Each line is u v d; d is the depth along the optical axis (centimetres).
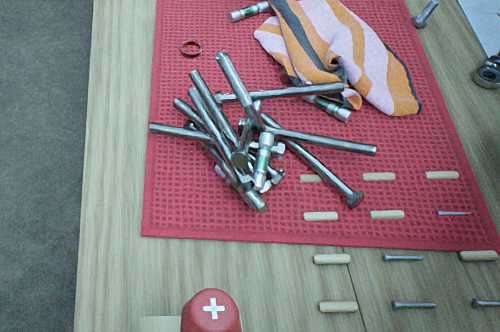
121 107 64.1
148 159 58.6
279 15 70.0
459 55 68.1
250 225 53.1
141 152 59.8
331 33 68.7
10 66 183.2
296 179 56.4
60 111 169.4
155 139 60.4
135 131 61.7
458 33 70.7
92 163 59.0
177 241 52.6
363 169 57.0
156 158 58.7
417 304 47.5
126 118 63.0
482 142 59.2
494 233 51.8
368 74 63.3
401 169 56.8
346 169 57.0
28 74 180.5
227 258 51.3
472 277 49.4
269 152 54.1
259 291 49.2
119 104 64.5
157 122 62.0
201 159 58.4
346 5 74.5
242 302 48.6
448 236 51.7
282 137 57.8
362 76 60.8
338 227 52.7
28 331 125.6
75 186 151.1
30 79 178.9
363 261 50.7
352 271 50.1
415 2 75.1
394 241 51.5
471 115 61.7
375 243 51.5
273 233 52.5
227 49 69.5
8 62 184.5
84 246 52.6
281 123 61.3
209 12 74.5
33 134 163.7
